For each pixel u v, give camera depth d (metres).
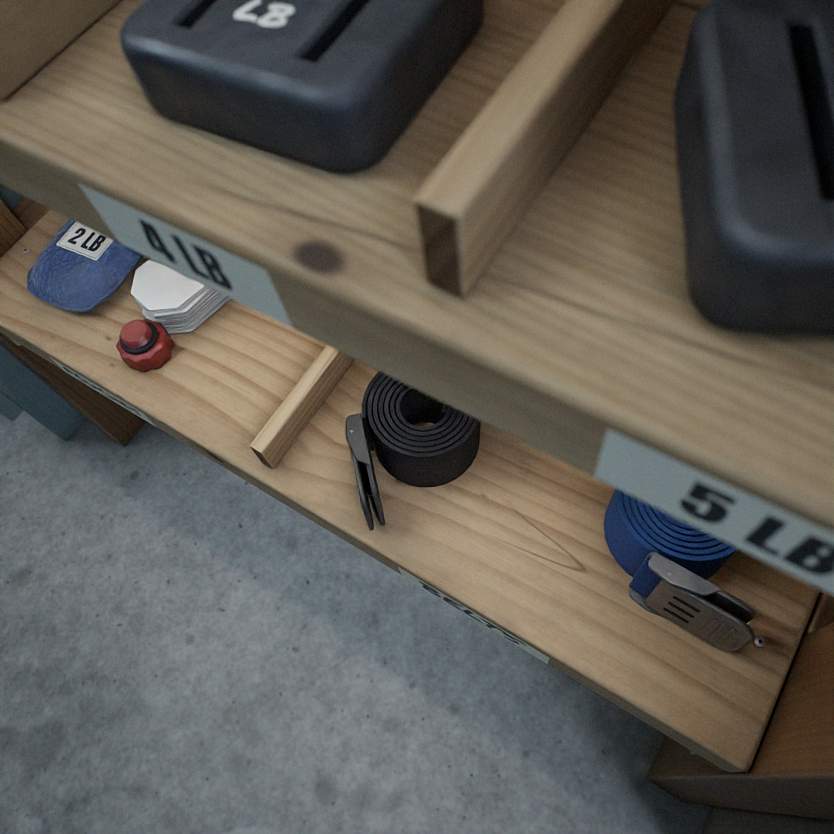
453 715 0.707
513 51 0.211
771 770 0.357
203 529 0.835
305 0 0.192
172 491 0.864
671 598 0.392
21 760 0.739
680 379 0.154
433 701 0.715
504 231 0.172
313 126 0.181
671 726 0.398
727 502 0.153
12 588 0.831
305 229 0.188
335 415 0.517
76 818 0.706
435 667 0.730
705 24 0.165
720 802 0.519
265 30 0.188
